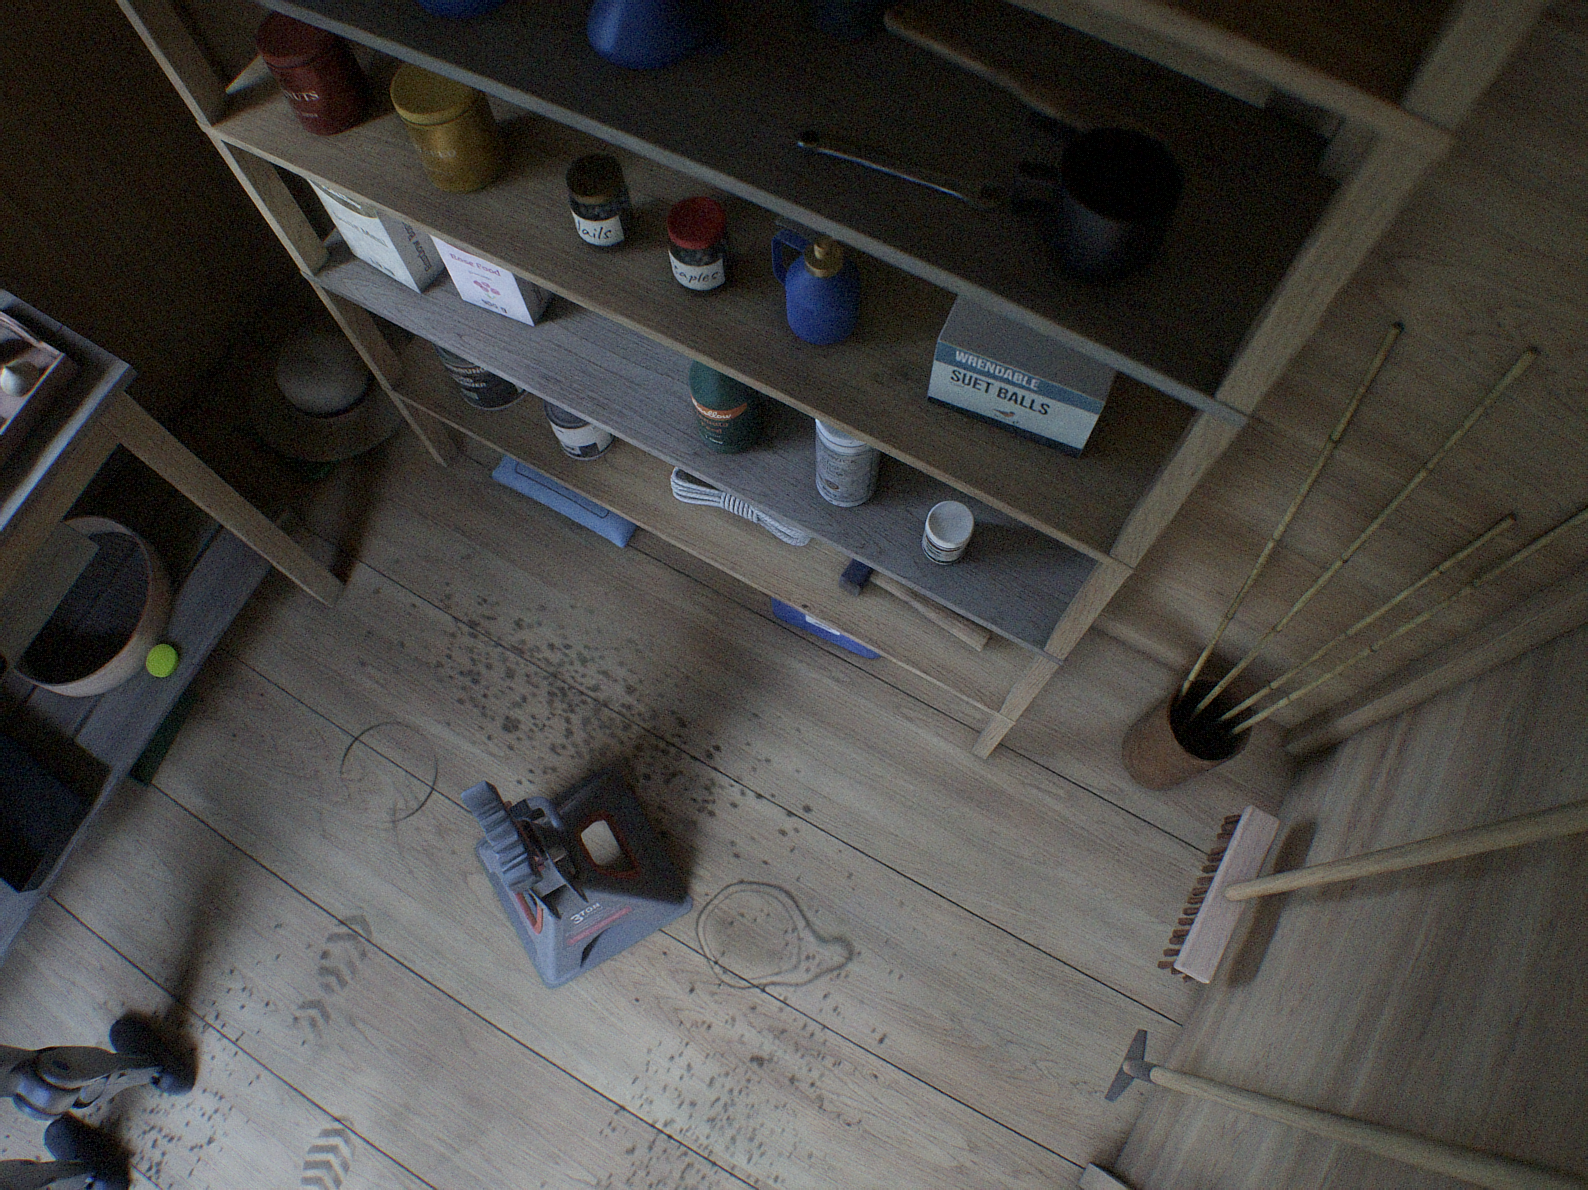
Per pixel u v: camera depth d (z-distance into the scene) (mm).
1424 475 1161
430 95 1130
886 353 1160
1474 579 1338
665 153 864
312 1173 1825
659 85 885
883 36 899
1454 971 1118
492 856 1955
